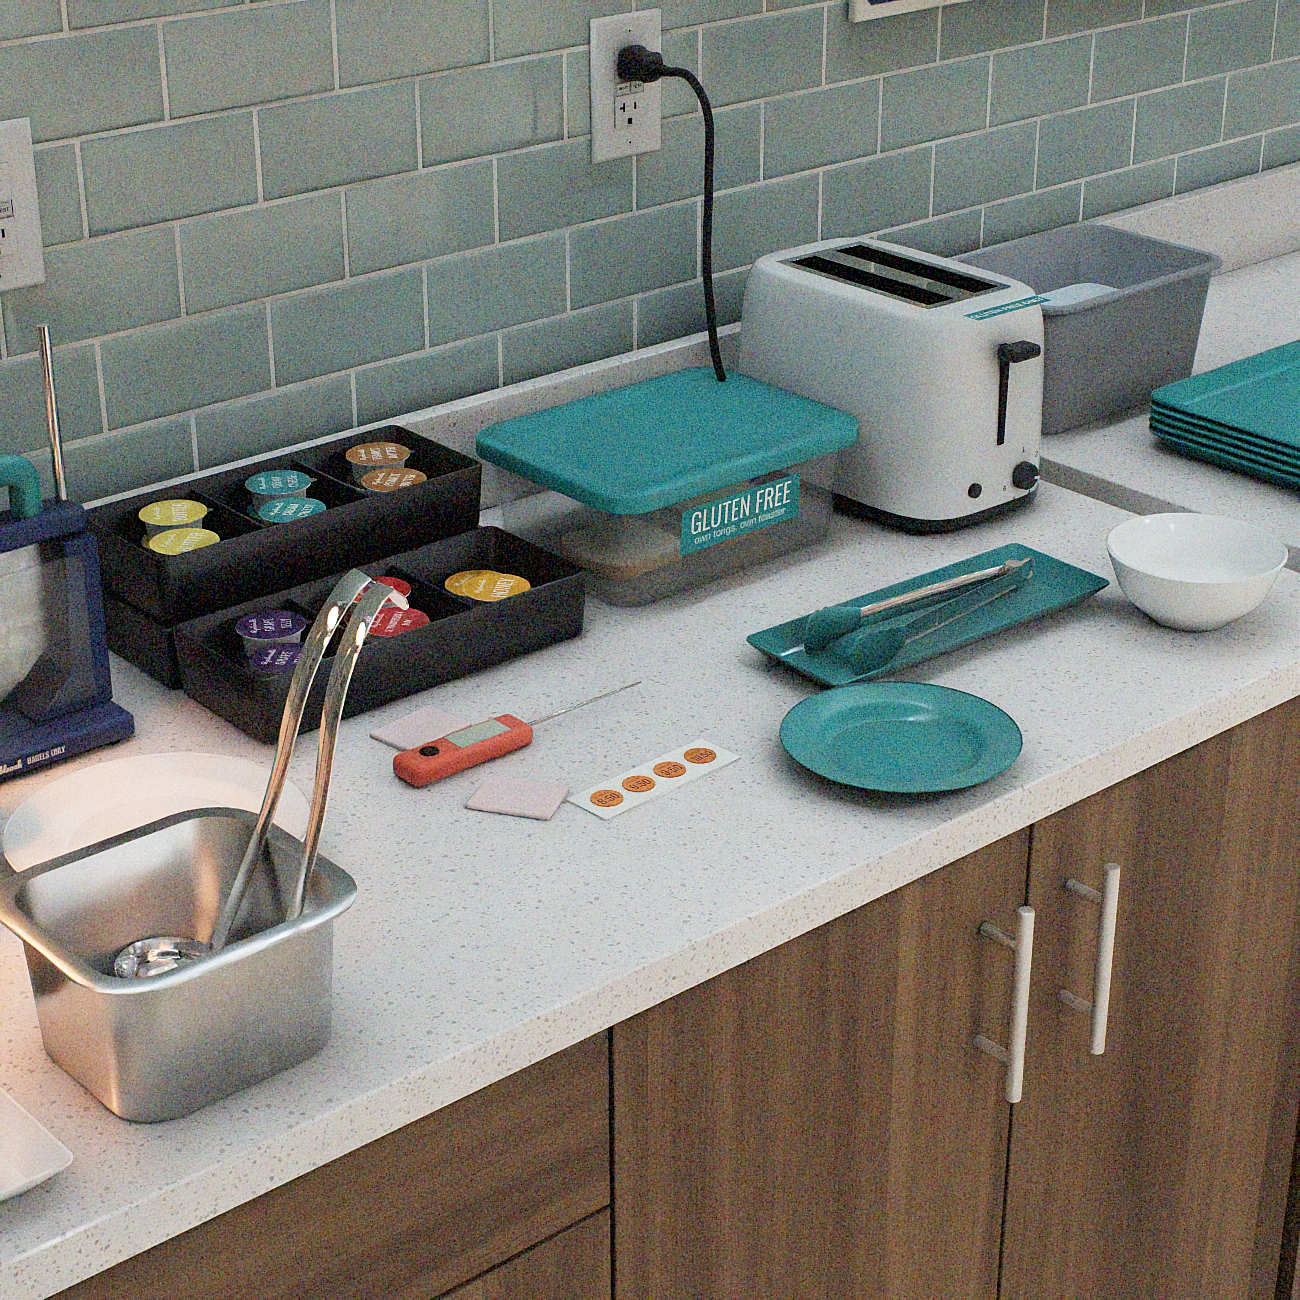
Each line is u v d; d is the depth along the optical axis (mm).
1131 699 1866
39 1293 1306
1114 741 1805
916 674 1905
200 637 1875
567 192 2202
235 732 1822
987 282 2164
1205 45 2723
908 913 1749
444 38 2063
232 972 1381
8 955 1551
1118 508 2205
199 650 1831
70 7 1836
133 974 1494
